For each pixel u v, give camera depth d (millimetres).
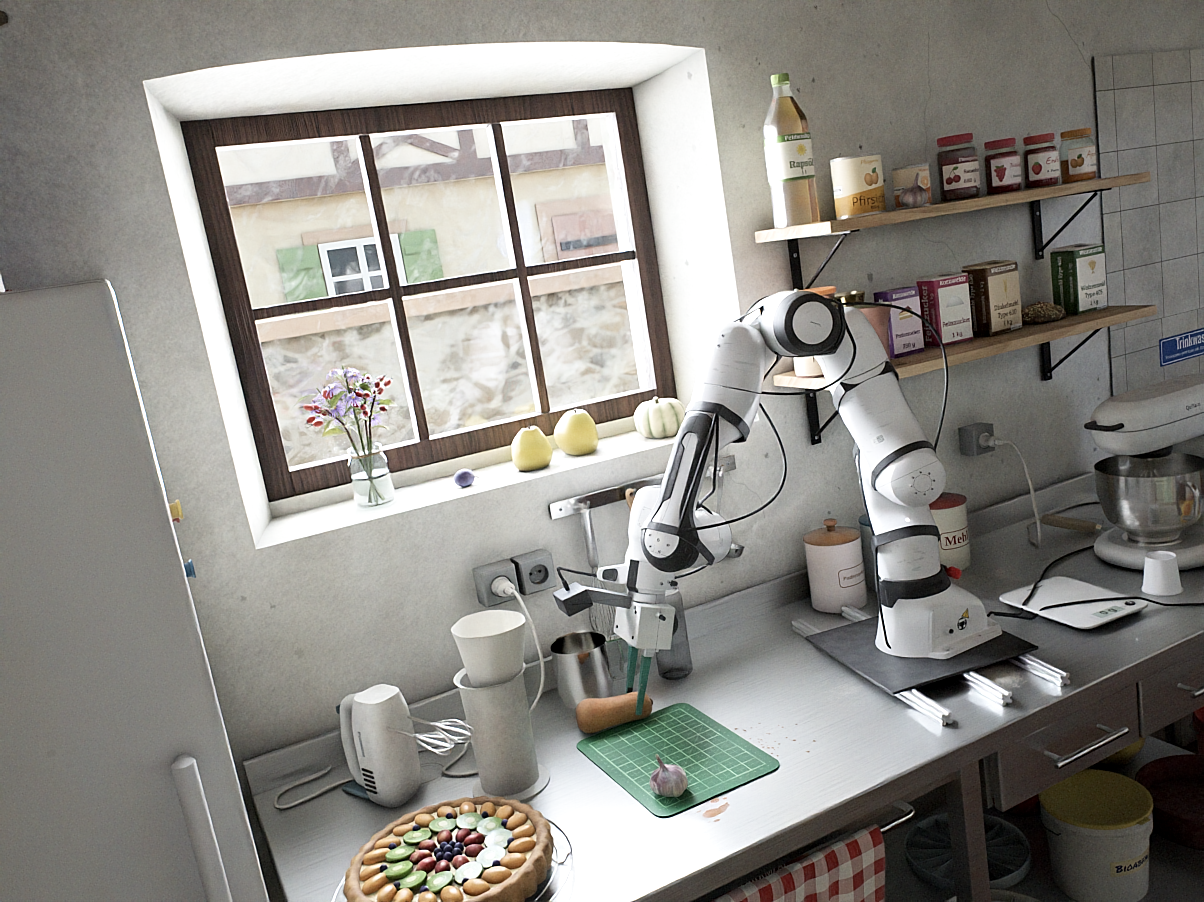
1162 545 2083
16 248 1482
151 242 1574
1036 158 2222
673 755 1621
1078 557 2206
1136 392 2098
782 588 2178
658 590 1731
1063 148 2457
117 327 956
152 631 997
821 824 1415
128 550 979
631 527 1737
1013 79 2357
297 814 1620
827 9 2098
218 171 1798
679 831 1417
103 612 975
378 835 1418
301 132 1855
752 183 2070
